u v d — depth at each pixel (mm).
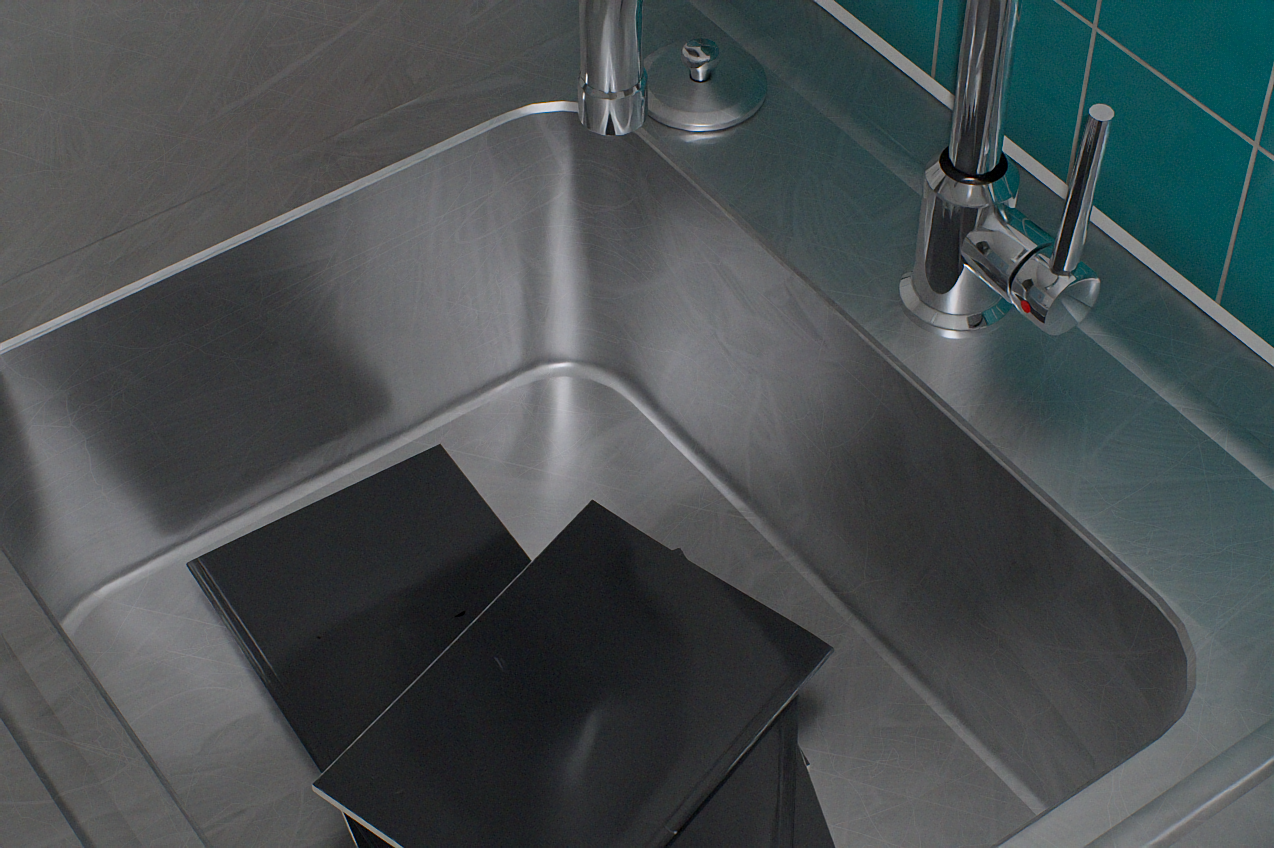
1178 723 914
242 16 1225
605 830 1052
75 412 1106
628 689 1104
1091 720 1030
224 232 1109
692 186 1135
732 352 1167
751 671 1111
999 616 1058
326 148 1147
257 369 1161
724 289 1149
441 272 1200
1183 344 1057
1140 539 977
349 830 1084
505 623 1129
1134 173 1074
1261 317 1044
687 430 1240
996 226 1011
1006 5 939
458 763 1075
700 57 1154
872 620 1156
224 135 1160
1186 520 984
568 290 1251
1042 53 1092
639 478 1230
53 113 1173
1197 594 957
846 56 1199
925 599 1106
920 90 1180
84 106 1176
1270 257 1021
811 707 1130
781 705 1100
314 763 1110
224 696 1137
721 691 1103
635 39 817
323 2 1233
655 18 1217
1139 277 1087
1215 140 1017
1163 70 1025
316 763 1098
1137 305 1074
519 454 1242
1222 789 891
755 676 1109
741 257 1123
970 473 1032
